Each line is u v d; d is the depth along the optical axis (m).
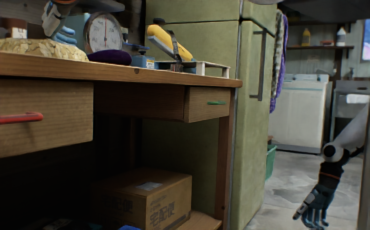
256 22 1.625
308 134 3.998
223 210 1.509
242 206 1.648
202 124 1.673
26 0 1.194
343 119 4.292
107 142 1.662
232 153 1.625
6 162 1.176
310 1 0.720
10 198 1.201
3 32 0.766
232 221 1.636
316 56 4.381
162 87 1.079
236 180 1.613
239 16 1.567
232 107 1.493
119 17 1.673
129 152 1.721
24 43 0.533
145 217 1.193
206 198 1.690
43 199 1.335
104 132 1.635
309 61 4.423
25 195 1.257
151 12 1.760
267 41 1.842
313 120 3.962
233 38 1.572
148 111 1.109
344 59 4.241
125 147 1.730
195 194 1.717
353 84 4.200
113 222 1.266
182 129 1.725
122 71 0.704
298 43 4.474
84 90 0.625
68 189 1.454
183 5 1.676
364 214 0.703
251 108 1.650
